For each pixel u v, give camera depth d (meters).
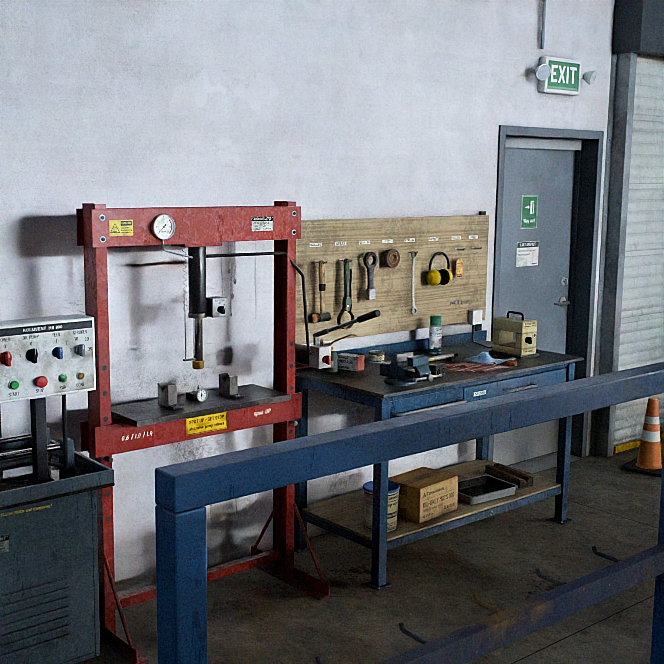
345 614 4.180
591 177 6.269
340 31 4.760
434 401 4.540
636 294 6.615
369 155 4.984
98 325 3.723
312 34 4.653
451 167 5.384
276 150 4.603
